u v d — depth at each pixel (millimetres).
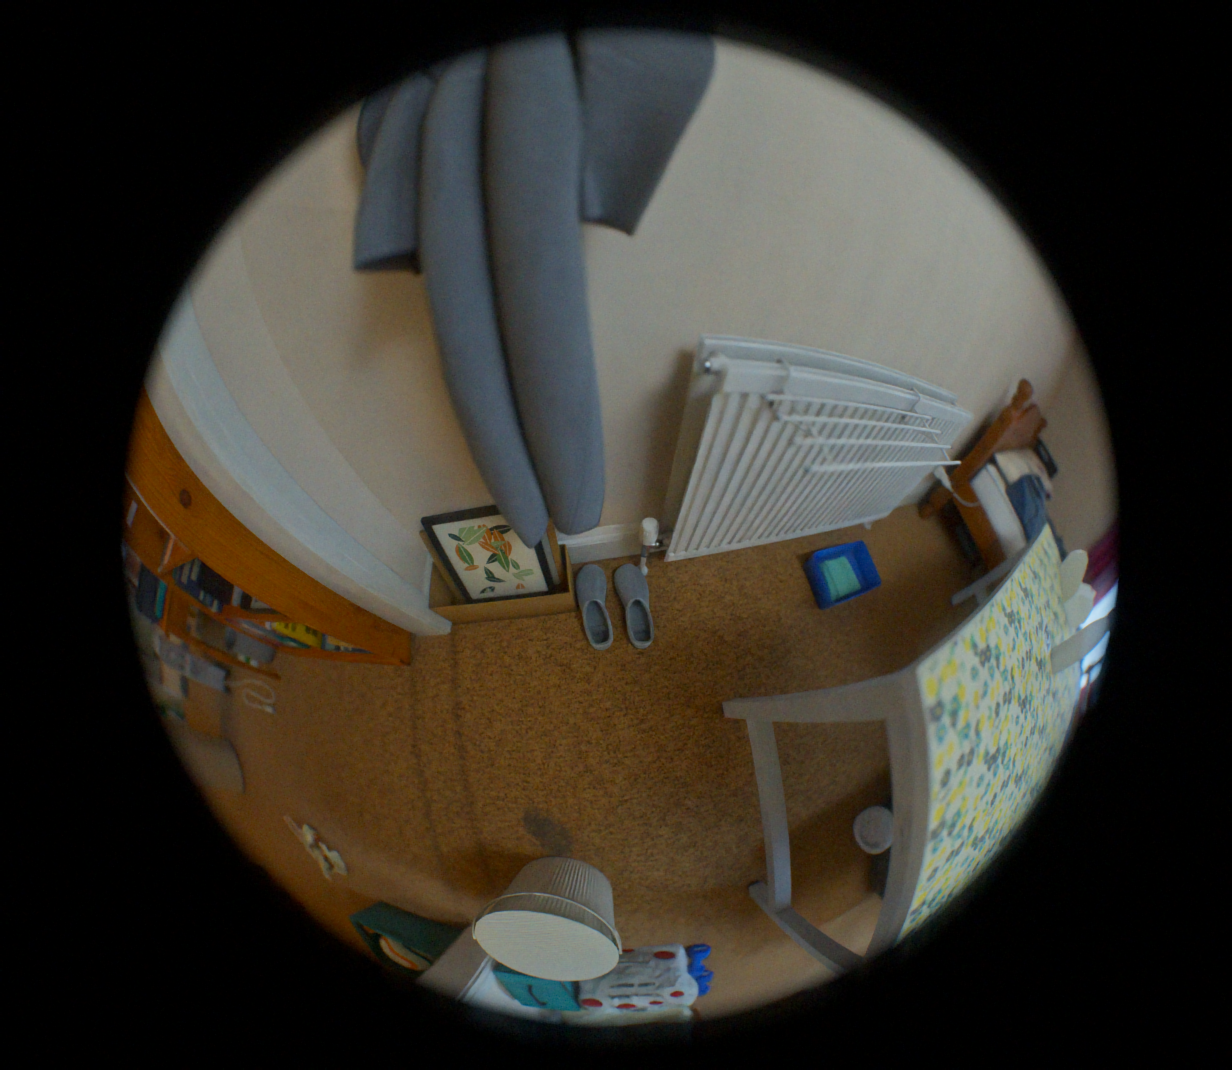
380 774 564
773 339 443
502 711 748
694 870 479
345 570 443
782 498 664
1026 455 612
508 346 264
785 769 645
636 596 872
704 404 508
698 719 752
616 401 529
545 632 884
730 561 1021
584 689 798
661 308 385
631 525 895
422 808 533
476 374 265
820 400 359
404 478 566
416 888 318
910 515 1161
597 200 183
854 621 890
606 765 681
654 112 80
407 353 350
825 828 496
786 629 890
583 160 132
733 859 489
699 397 494
